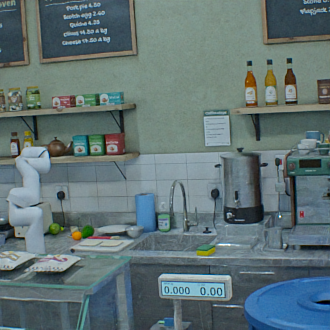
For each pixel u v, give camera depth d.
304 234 3.413
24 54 4.158
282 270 3.177
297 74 3.659
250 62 3.594
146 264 3.400
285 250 3.286
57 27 4.070
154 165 3.990
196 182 3.921
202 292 1.704
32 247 3.294
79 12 4.010
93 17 3.985
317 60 3.614
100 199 4.134
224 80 3.795
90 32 4.004
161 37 3.879
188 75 3.858
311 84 3.642
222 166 3.611
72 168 4.167
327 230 3.414
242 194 3.553
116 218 4.104
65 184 4.198
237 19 3.723
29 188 3.322
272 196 3.787
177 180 3.687
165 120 3.940
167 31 3.862
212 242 3.570
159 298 3.403
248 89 3.598
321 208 3.440
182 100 3.890
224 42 3.765
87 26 4.005
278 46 3.671
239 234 3.580
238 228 3.577
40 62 4.128
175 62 3.872
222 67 3.788
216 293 1.692
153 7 3.869
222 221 3.694
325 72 3.609
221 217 3.888
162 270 3.376
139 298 3.439
